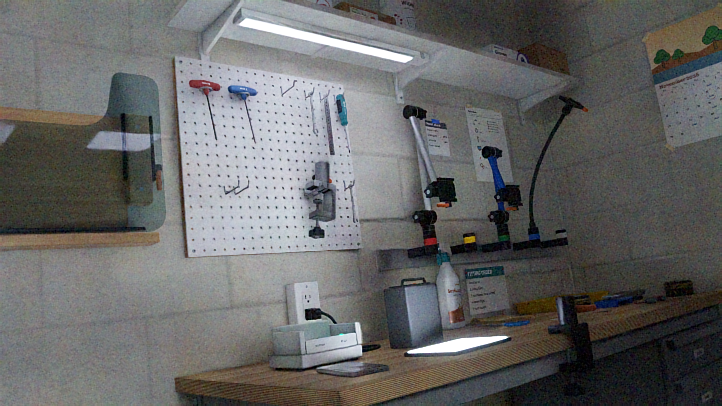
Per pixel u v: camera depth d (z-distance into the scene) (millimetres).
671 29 2025
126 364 1198
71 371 1129
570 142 2332
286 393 907
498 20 2360
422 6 2061
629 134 2144
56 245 1105
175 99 1378
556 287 2243
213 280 1359
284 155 1528
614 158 2189
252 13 1368
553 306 1905
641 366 1556
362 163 1729
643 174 2103
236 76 1481
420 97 1955
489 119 2179
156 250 1287
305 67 1664
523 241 2051
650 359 1538
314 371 1072
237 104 1467
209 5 1326
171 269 1300
